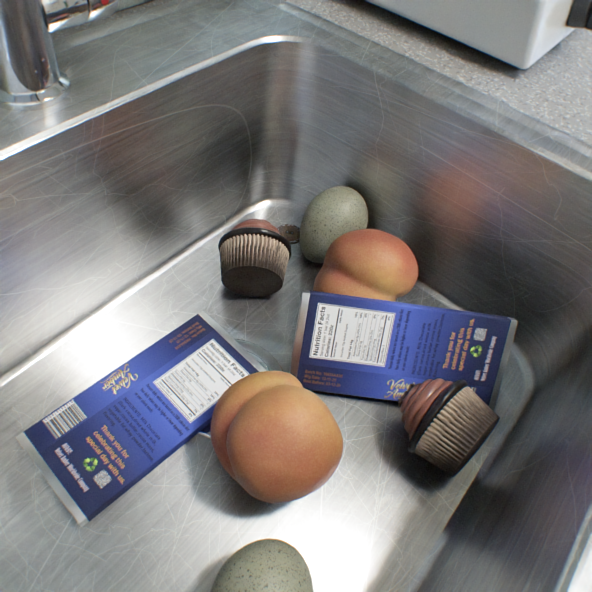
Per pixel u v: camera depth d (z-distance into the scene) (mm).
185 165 438
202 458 375
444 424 349
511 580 225
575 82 450
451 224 450
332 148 490
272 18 457
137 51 395
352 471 380
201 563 331
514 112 396
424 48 458
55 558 323
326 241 472
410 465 388
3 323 371
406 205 470
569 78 454
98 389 386
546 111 411
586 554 193
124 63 382
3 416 377
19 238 345
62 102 342
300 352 405
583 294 398
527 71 453
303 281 492
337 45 437
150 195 423
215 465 372
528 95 424
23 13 295
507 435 409
